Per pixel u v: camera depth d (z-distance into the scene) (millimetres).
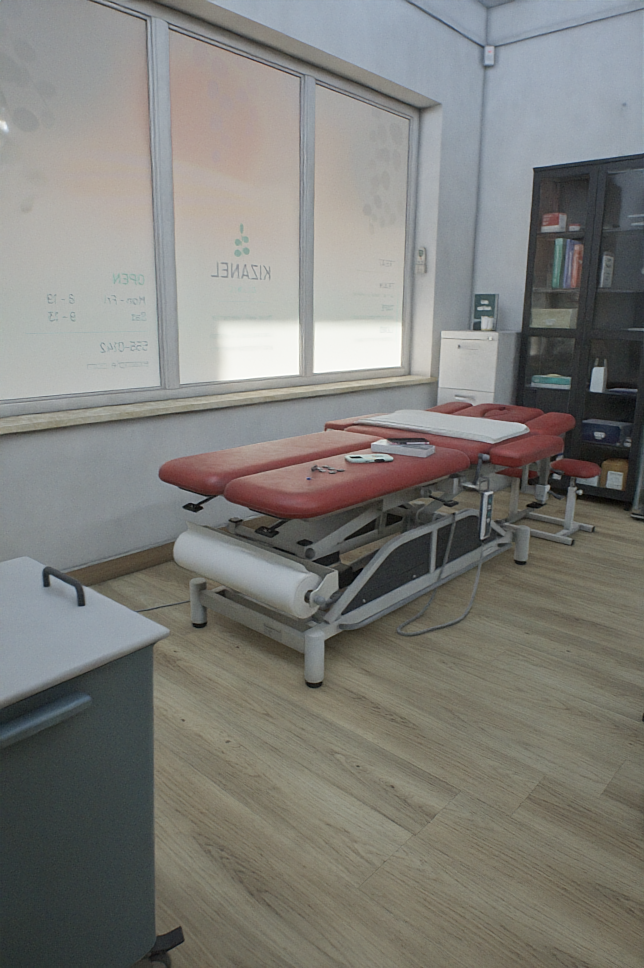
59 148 2551
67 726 847
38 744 819
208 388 3282
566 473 3347
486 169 4414
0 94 2355
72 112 2561
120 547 2867
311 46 3165
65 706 809
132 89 2727
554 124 4057
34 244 2549
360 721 1871
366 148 3860
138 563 2938
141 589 2750
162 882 1321
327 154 3634
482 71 4271
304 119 3436
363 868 1364
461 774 1654
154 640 917
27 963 873
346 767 1677
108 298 2824
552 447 2622
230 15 2831
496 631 2417
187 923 1230
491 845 1426
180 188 2987
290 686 2045
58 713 798
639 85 3695
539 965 1150
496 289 4525
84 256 2710
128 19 2655
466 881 1332
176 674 2104
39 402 2655
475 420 2957
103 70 2620
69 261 2666
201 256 3140
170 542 3056
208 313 3231
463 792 1590
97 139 2657
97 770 900
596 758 1714
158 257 2951
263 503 1850
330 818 1503
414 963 1156
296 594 1907
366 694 2006
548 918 1245
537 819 1502
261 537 2212
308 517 1814
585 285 3819
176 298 3061
